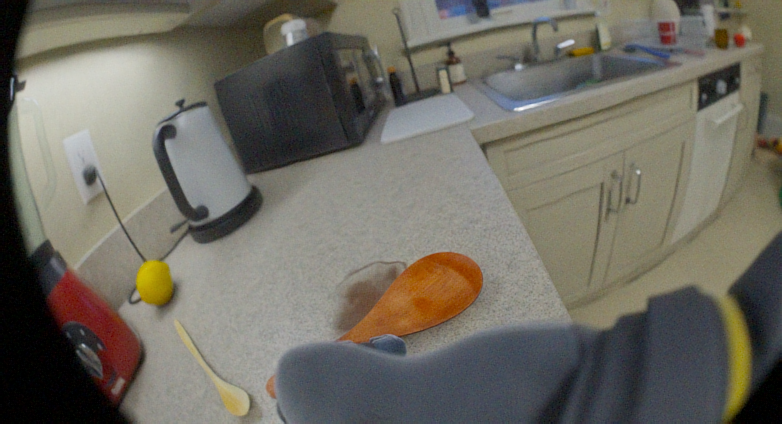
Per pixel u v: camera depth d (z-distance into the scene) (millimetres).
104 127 214
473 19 1154
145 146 321
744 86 544
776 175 598
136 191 273
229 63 668
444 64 1091
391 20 1049
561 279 731
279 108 557
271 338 150
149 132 338
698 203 698
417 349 138
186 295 192
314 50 524
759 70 480
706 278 561
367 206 345
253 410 76
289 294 205
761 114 882
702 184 668
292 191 453
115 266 157
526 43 1073
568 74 994
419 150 491
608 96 519
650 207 669
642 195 649
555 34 1082
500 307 157
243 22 707
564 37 1066
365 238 278
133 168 278
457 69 1000
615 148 584
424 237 259
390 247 255
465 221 267
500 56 1006
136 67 306
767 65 795
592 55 973
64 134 110
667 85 515
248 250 287
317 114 566
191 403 56
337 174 480
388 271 221
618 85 529
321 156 614
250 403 82
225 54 650
